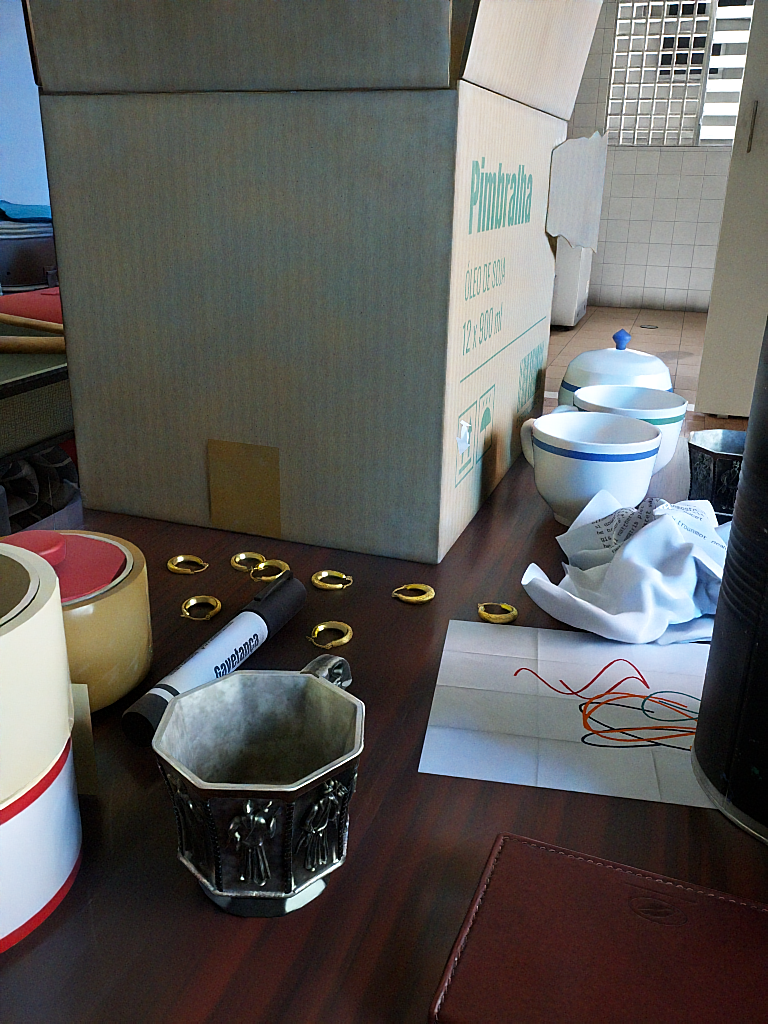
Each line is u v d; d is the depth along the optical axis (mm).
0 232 1352
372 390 495
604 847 301
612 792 327
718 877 289
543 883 269
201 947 259
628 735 361
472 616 458
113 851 295
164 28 465
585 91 6174
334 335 492
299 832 256
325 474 522
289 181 472
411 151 446
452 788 328
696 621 442
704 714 330
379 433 502
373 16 427
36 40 492
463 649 425
